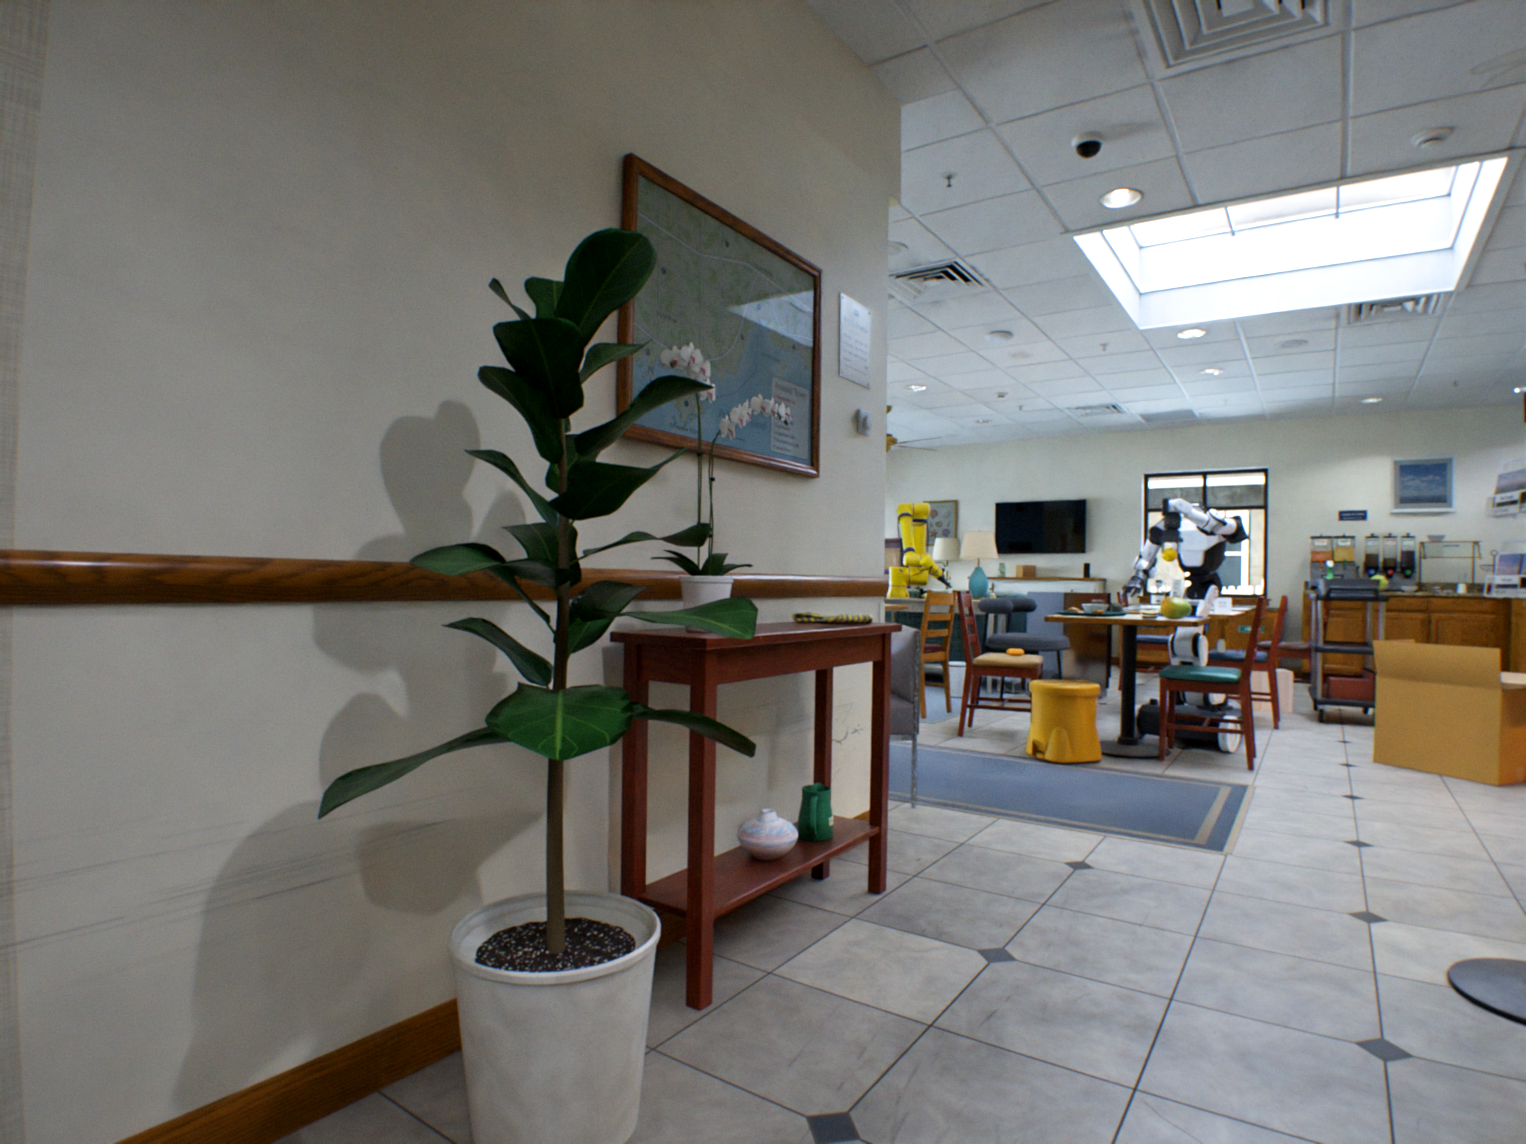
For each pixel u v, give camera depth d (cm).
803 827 226.3
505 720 107.0
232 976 121.8
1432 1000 173.2
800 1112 138.0
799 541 254.1
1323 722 556.4
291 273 128.5
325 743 134.3
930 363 685.2
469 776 157.5
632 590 149.1
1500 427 761.5
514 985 118.0
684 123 207.2
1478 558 770.8
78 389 105.5
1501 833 295.8
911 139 336.1
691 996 172.5
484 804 160.4
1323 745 472.9
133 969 110.8
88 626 106.9
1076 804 341.7
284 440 128.3
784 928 214.7
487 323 159.7
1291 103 297.9
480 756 159.6
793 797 252.9
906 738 335.1
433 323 150.0
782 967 192.4
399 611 145.3
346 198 135.6
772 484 241.7
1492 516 182.1
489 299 160.0
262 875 125.8
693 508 212.2
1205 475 922.6
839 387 273.5
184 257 115.7
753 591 231.8
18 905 100.0
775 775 244.6
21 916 100.3
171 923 115.0
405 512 146.0
